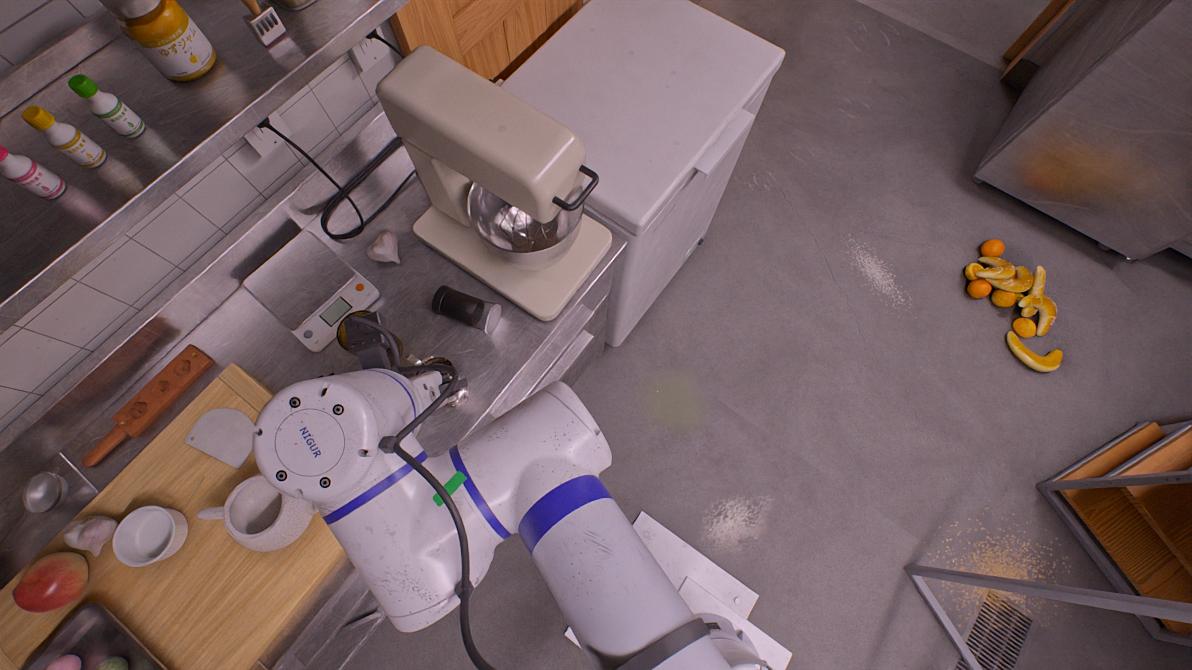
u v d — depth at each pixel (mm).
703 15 1220
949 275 1931
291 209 1022
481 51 1212
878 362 1814
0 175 594
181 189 860
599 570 383
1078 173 1731
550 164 711
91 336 881
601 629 365
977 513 1642
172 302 927
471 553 442
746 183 2071
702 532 1621
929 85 2248
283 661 825
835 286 1915
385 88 747
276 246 1045
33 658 758
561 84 1147
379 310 1013
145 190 590
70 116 624
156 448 892
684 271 1935
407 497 430
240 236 967
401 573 418
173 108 628
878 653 1509
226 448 889
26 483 871
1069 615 1544
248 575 823
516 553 1600
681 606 379
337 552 835
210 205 918
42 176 561
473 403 950
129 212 589
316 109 980
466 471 441
